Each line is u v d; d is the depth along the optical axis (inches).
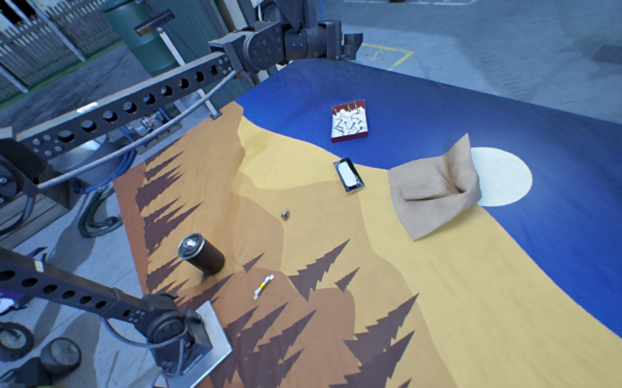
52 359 55.16
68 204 105.04
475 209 26.62
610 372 17.11
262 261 30.14
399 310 22.93
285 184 36.95
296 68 59.40
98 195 102.90
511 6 102.93
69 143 12.96
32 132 12.24
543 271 21.63
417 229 26.54
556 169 26.76
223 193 39.65
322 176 35.81
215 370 24.26
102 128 13.64
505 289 21.62
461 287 22.64
